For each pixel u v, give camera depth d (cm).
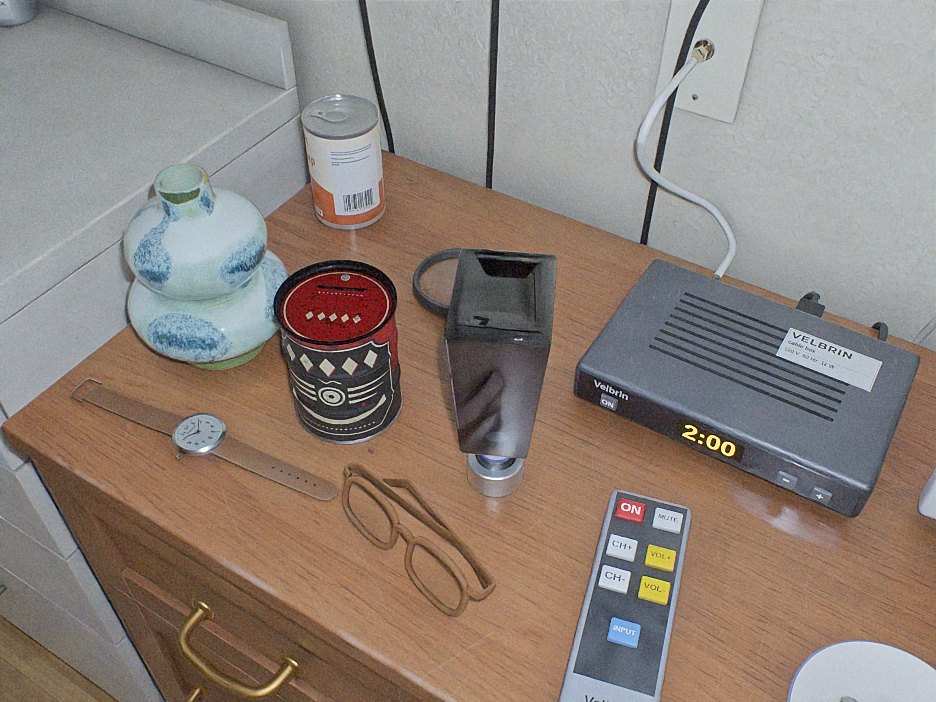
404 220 85.8
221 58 96.8
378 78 86.2
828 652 53.4
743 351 68.1
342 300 62.9
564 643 56.1
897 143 67.7
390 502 58.8
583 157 83.9
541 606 57.9
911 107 65.5
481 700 53.6
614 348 68.2
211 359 67.3
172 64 98.2
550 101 82.0
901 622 57.3
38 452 66.7
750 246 80.2
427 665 55.0
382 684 59.8
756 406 64.3
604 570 57.1
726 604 58.1
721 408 64.2
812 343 68.8
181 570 70.8
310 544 60.9
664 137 74.0
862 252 74.8
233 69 96.9
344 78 94.0
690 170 78.7
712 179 78.1
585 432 67.9
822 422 63.3
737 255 81.6
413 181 90.3
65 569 95.7
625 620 55.0
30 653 145.6
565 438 67.5
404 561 58.6
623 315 70.8
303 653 67.3
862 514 63.0
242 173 93.3
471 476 63.5
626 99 77.7
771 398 64.9
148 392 70.3
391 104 92.8
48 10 107.0
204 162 87.9
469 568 59.7
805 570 59.9
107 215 79.9
